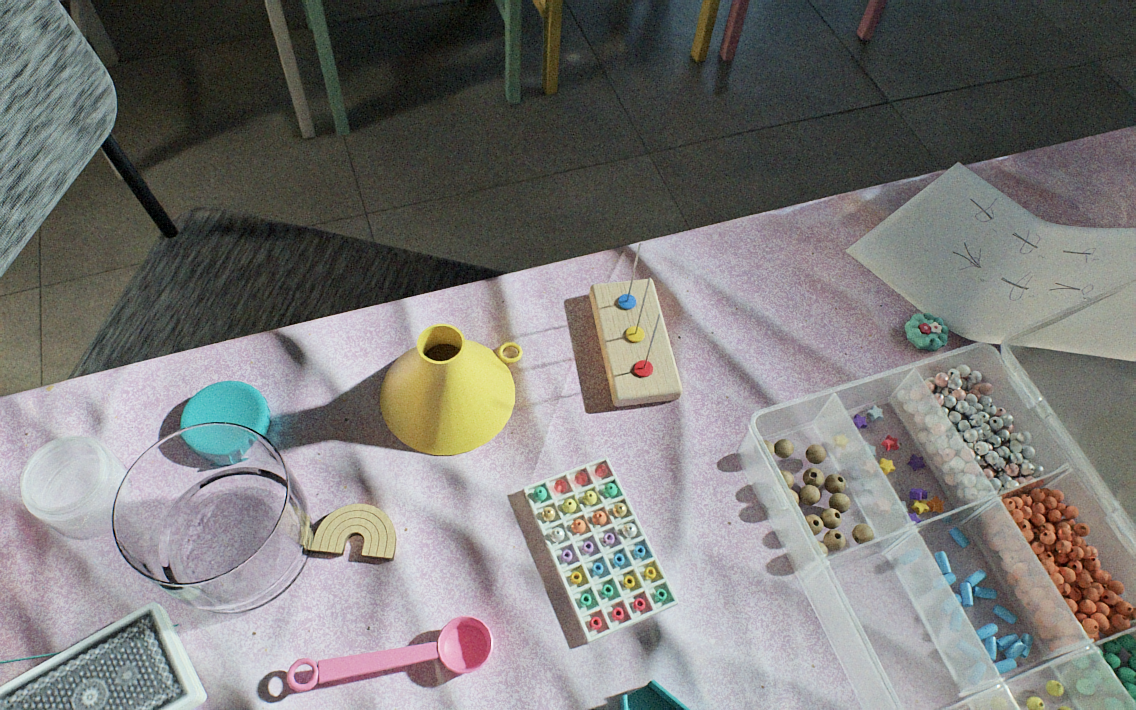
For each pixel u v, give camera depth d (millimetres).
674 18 1908
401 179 1595
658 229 1561
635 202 1594
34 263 1446
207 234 915
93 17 1630
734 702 406
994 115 1791
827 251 566
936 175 612
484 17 1874
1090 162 630
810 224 578
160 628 396
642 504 460
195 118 1657
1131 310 465
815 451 466
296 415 478
